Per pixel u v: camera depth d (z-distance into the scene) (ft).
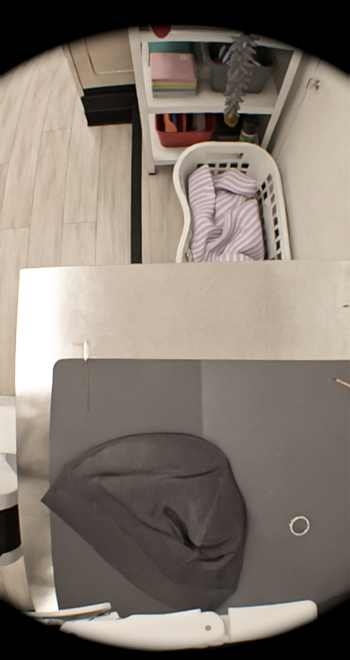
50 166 4.589
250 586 0.826
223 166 4.013
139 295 0.955
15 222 4.465
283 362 0.915
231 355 0.928
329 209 2.323
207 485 0.812
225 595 0.805
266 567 0.834
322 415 0.893
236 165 4.014
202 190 3.302
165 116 3.662
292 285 0.955
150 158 3.658
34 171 4.582
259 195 3.613
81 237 4.414
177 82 2.653
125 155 4.593
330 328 0.936
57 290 0.960
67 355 0.933
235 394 0.904
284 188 3.283
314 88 2.236
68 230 4.432
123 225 4.431
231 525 0.801
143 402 0.904
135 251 3.853
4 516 1.884
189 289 0.956
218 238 3.230
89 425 0.896
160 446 0.848
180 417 0.897
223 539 0.796
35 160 4.611
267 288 0.954
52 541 0.850
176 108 2.860
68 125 4.696
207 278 0.960
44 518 0.867
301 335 0.934
